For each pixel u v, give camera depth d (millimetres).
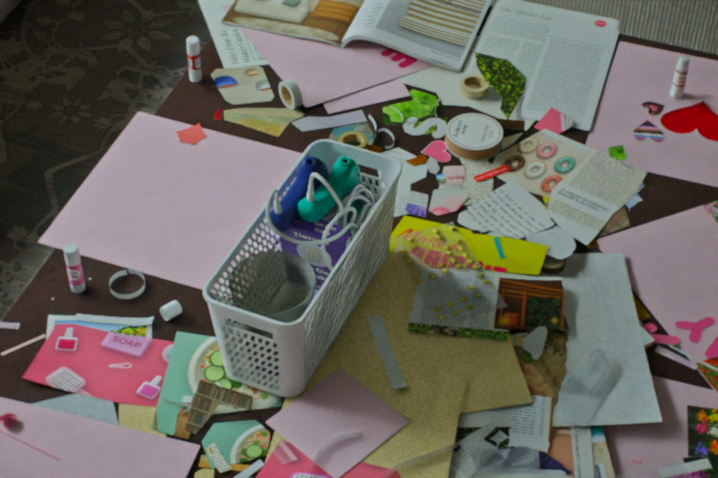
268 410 1698
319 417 1680
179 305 1799
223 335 1663
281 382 1682
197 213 1948
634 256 1897
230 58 2208
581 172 2018
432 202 1971
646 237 1924
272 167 2021
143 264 1875
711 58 2225
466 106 2129
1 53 2941
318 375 1732
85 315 1805
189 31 3006
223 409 1696
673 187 2001
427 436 1654
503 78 2160
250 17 2280
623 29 2862
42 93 2845
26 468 1628
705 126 2099
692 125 2101
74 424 1675
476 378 1723
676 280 1865
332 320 1730
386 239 1849
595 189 1993
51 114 2796
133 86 2865
